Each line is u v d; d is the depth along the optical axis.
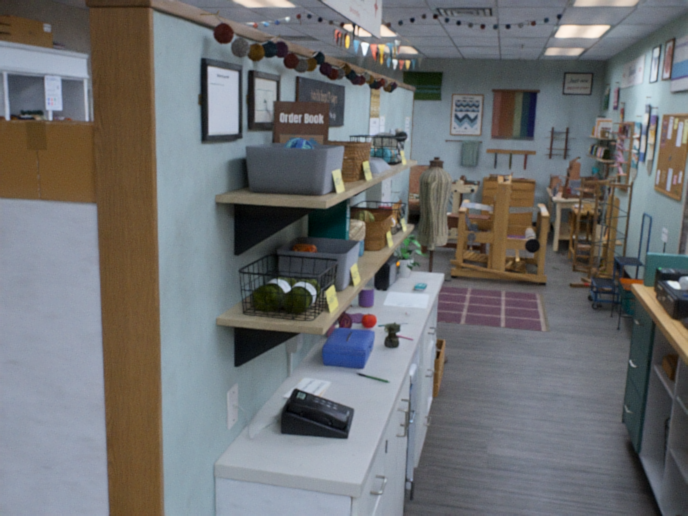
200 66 1.643
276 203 1.745
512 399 4.732
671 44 6.920
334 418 2.062
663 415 3.678
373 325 3.141
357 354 2.624
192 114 1.619
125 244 1.488
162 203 1.507
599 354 5.707
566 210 12.264
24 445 1.666
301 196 1.793
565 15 6.886
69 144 1.530
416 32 8.625
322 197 1.786
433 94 12.355
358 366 2.637
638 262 6.995
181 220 1.603
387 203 3.801
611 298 7.548
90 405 1.605
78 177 1.541
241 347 1.981
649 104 7.670
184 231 1.623
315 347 2.870
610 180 7.869
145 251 1.481
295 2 6.569
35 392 1.631
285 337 1.946
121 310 1.520
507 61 12.016
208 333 1.805
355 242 2.343
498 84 12.117
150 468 1.580
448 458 3.883
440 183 5.047
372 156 3.038
